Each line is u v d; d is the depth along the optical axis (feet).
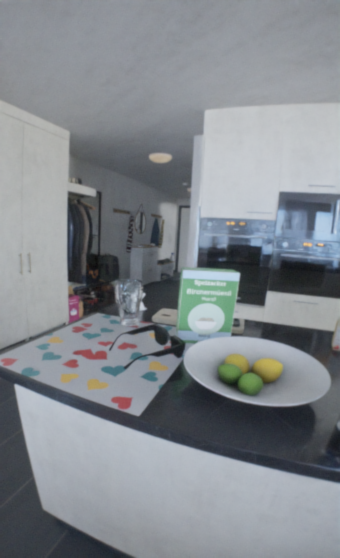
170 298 15.402
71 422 1.996
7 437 4.264
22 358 1.972
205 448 1.240
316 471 1.033
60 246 8.973
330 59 3.835
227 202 6.760
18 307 7.636
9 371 1.768
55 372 1.809
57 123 7.619
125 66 4.660
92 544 2.585
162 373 1.884
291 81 4.738
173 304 14.115
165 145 9.736
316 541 1.362
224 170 6.617
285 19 3.091
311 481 1.311
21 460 3.794
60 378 1.737
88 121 7.525
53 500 2.467
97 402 1.507
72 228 9.488
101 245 14.606
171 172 14.328
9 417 4.808
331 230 5.874
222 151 6.530
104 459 1.945
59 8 3.066
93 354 2.134
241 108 6.170
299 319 6.599
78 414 1.938
